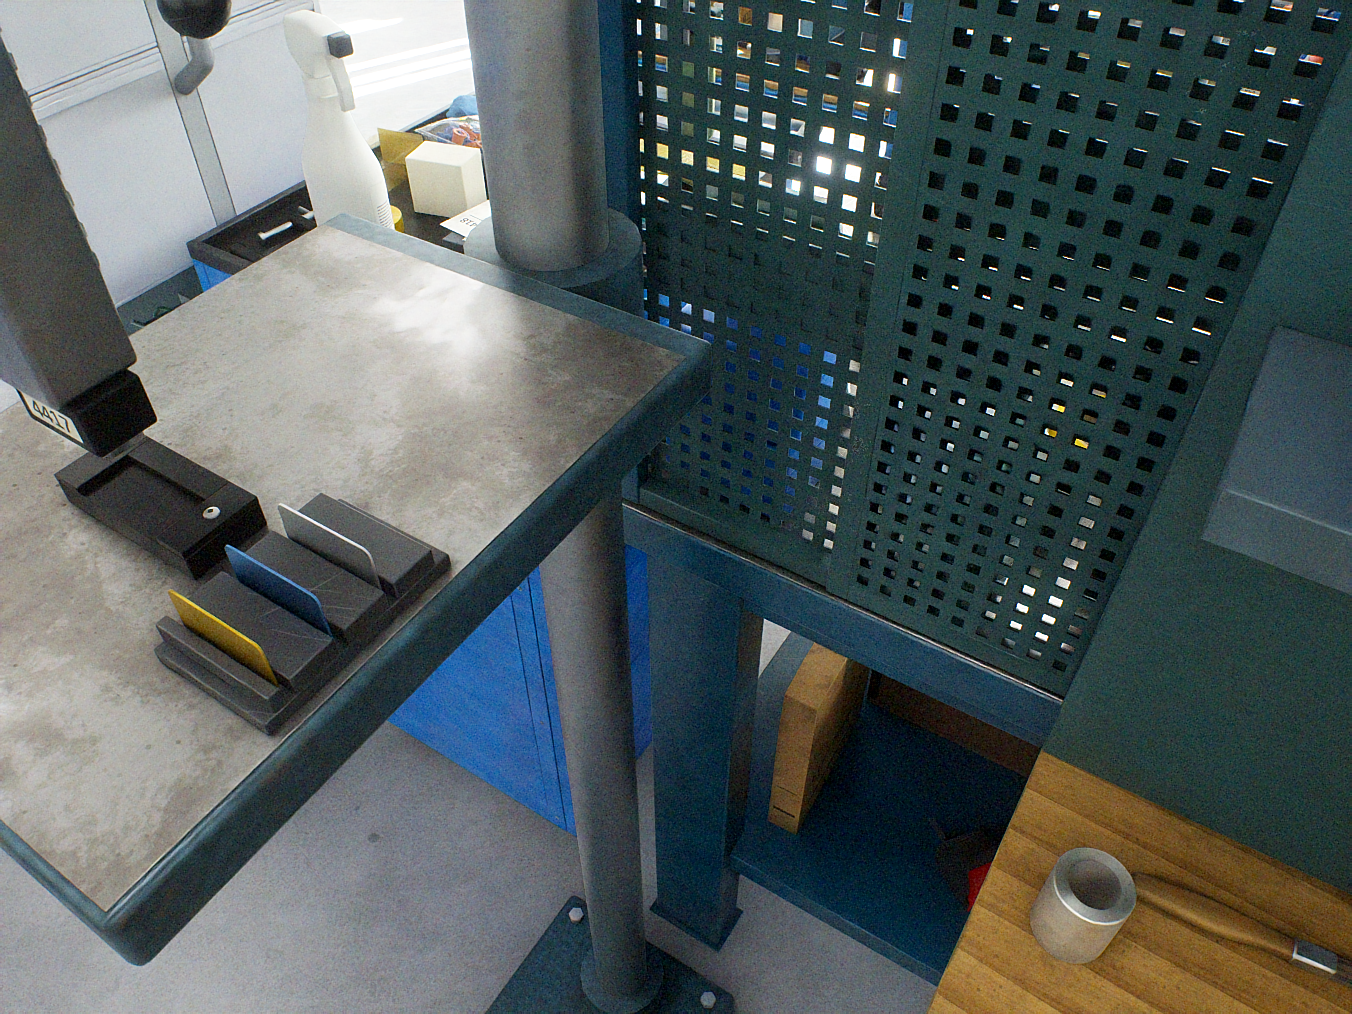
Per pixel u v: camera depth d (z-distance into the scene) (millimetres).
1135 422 610
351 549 391
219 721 370
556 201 570
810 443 801
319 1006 1471
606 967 1321
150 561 428
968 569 788
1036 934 645
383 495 457
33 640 397
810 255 696
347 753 393
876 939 1284
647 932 1551
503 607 1207
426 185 1153
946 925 1289
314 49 894
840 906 1310
